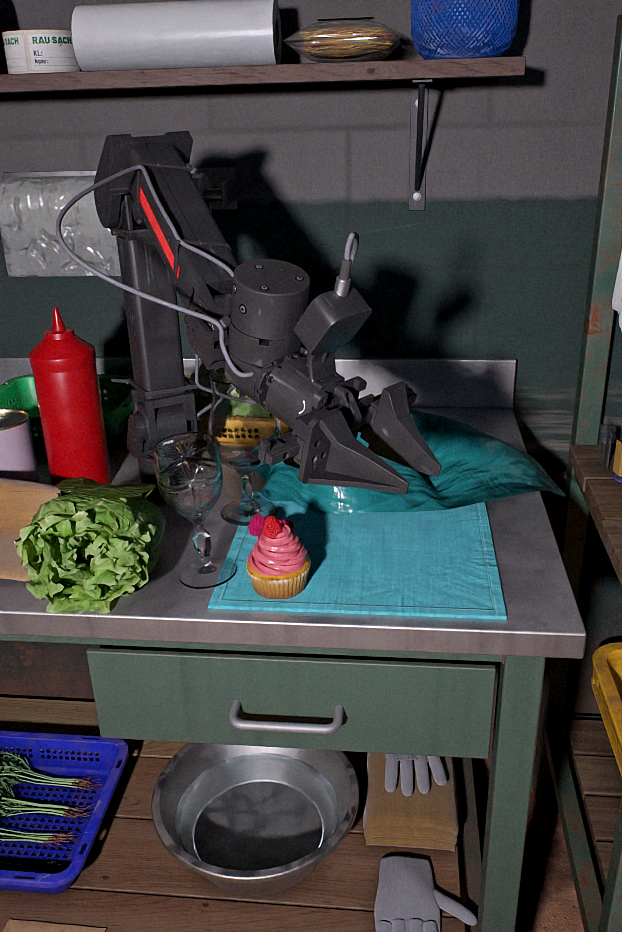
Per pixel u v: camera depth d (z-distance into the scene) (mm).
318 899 1237
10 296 1361
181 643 876
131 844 1338
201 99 1206
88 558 885
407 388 688
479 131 1184
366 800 1340
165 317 959
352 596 846
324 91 1184
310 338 637
